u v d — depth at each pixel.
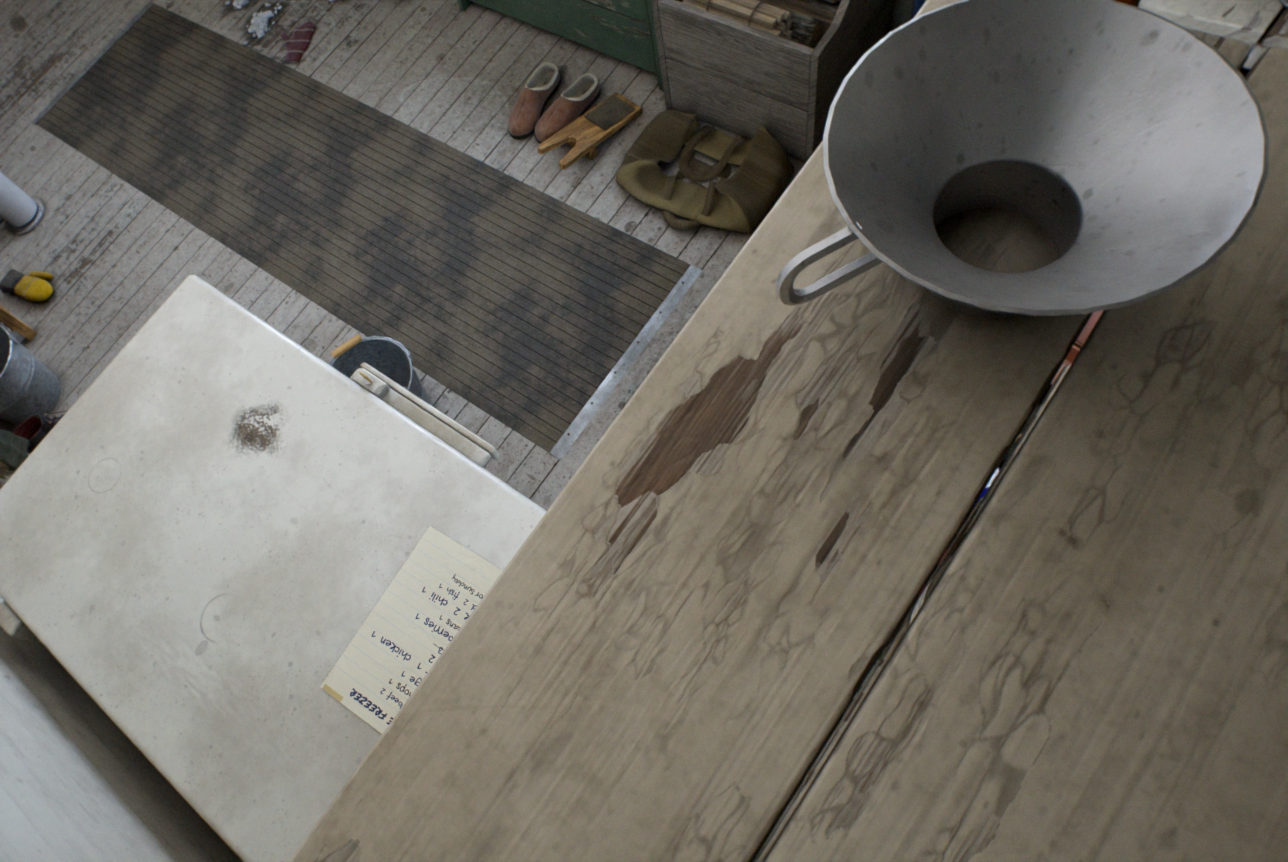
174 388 1.482
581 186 2.661
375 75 3.041
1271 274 0.323
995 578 0.303
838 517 0.323
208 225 2.930
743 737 0.301
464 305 2.579
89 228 3.054
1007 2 0.313
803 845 0.284
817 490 0.329
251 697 1.236
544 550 0.342
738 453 0.341
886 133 0.321
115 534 1.393
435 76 2.975
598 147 2.705
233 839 1.163
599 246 2.559
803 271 0.366
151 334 1.541
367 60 3.078
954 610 0.302
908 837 0.279
